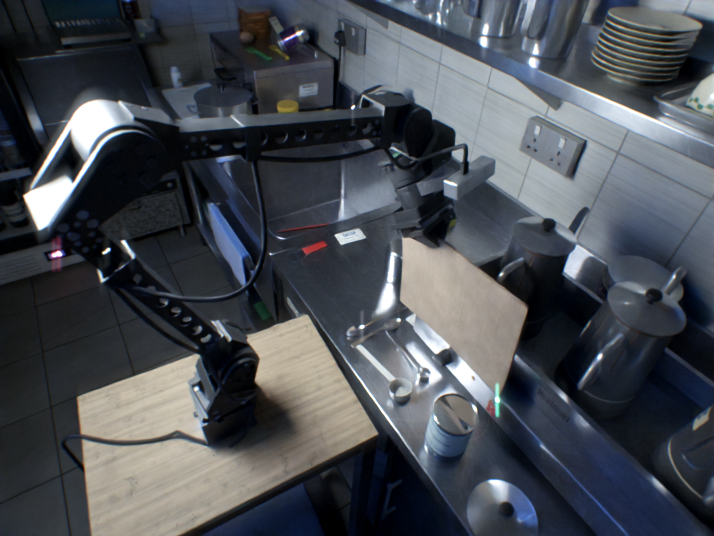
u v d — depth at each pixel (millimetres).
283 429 805
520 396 798
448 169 1431
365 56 1626
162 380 863
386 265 1092
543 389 756
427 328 926
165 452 762
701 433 638
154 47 2427
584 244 1110
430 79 1379
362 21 1572
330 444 789
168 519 687
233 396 683
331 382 882
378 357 946
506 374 748
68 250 2208
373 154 1591
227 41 1788
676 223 911
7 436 1636
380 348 963
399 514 1102
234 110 1475
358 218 1304
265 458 764
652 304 676
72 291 2171
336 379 888
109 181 418
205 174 1623
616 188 993
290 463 761
